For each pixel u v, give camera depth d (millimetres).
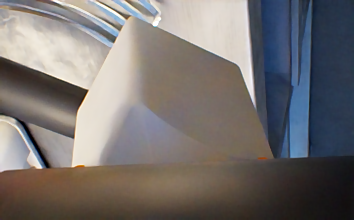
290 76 1097
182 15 399
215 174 54
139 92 154
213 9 388
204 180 53
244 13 383
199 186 51
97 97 191
